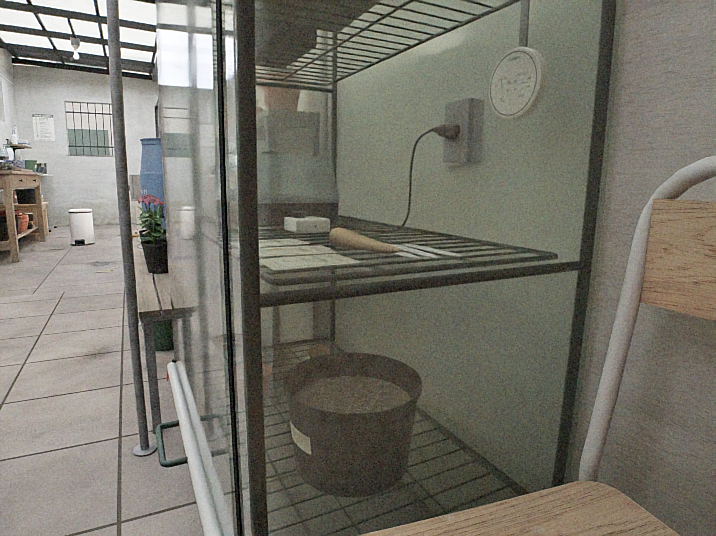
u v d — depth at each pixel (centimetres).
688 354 54.0
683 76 52.1
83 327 237.4
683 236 45.6
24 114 693.9
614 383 51.6
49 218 735.4
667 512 57.1
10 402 155.0
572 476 70.6
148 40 586.0
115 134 112.4
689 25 50.9
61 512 103.8
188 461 77.6
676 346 55.3
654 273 48.6
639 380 59.9
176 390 102.7
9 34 567.6
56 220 740.6
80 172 745.0
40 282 338.0
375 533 43.6
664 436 57.2
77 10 483.4
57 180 731.4
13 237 414.3
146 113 775.7
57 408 152.3
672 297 47.0
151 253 176.5
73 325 240.2
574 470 70.2
